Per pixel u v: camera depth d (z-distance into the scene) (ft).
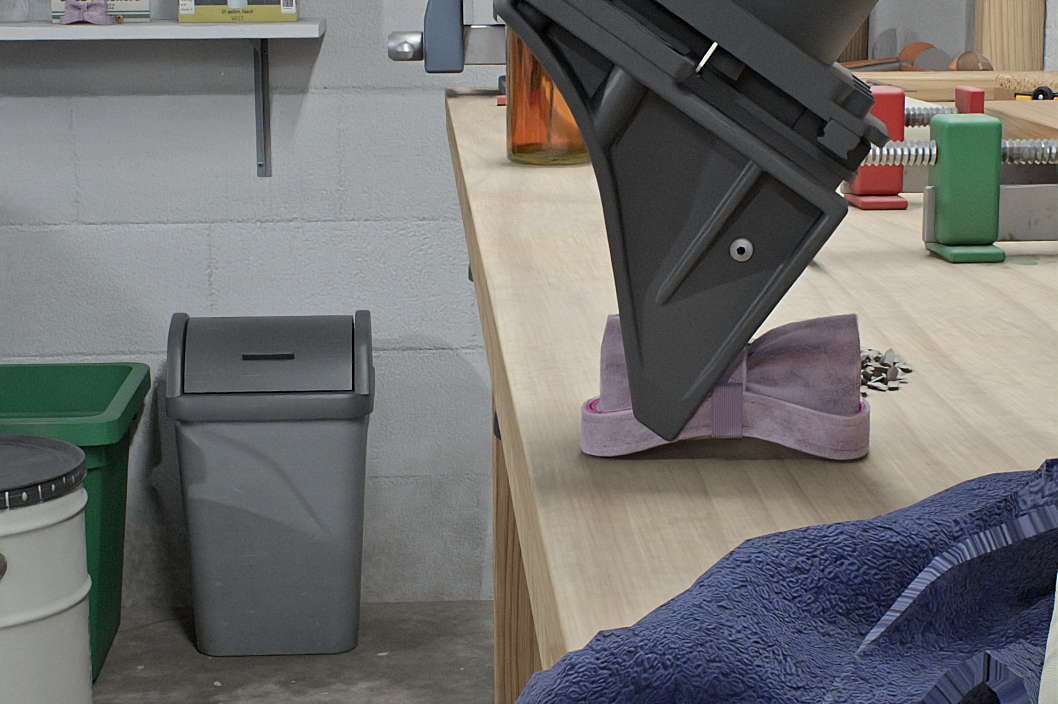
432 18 5.985
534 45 1.710
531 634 6.598
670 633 1.130
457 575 11.182
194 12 10.047
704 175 1.763
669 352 1.802
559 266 2.944
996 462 1.833
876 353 2.265
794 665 1.135
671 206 1.774
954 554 1.156
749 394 1.822
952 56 8.455
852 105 1.753
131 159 10.693
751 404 1.823
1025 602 1.176
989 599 1.172
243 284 10.841
